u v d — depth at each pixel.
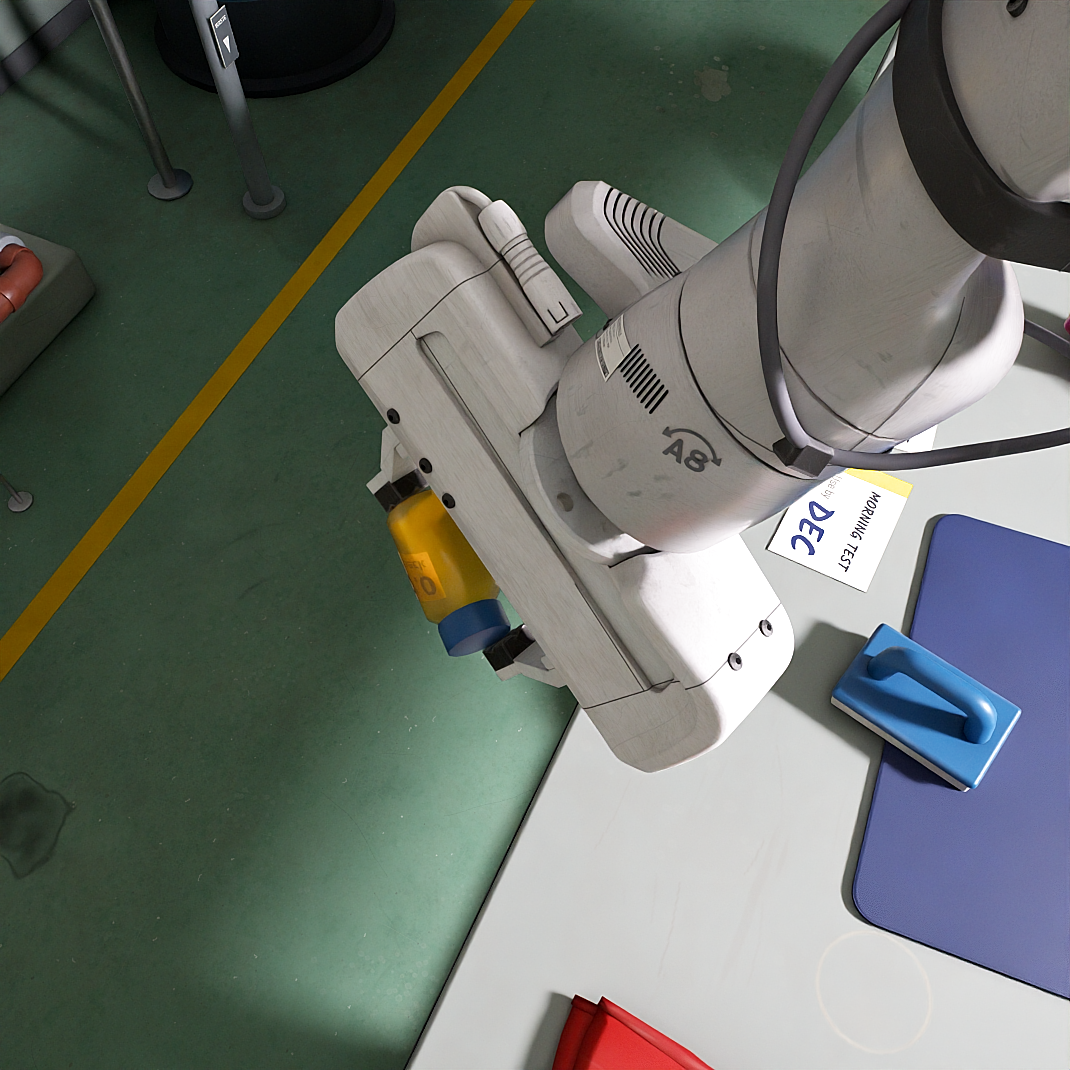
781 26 2.551
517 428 0.333
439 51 2.527
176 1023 1.409
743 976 0.610
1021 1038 0.590
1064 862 0.637
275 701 1.651
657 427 0.273
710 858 0.646
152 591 1.760
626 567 0.330
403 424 0.368
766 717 0.693
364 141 2.358
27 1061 1.389
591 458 0.292
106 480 1.882
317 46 2.411
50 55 2.552
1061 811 0.653
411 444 0.371
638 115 2.385
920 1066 0.584
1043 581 0.738
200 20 1.866
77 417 1.959
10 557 1.801
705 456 0.269
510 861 0.648
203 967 1.446
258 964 1.446
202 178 2.304
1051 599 0.731
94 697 1.661
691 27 2.556
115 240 2.207
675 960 0.615
